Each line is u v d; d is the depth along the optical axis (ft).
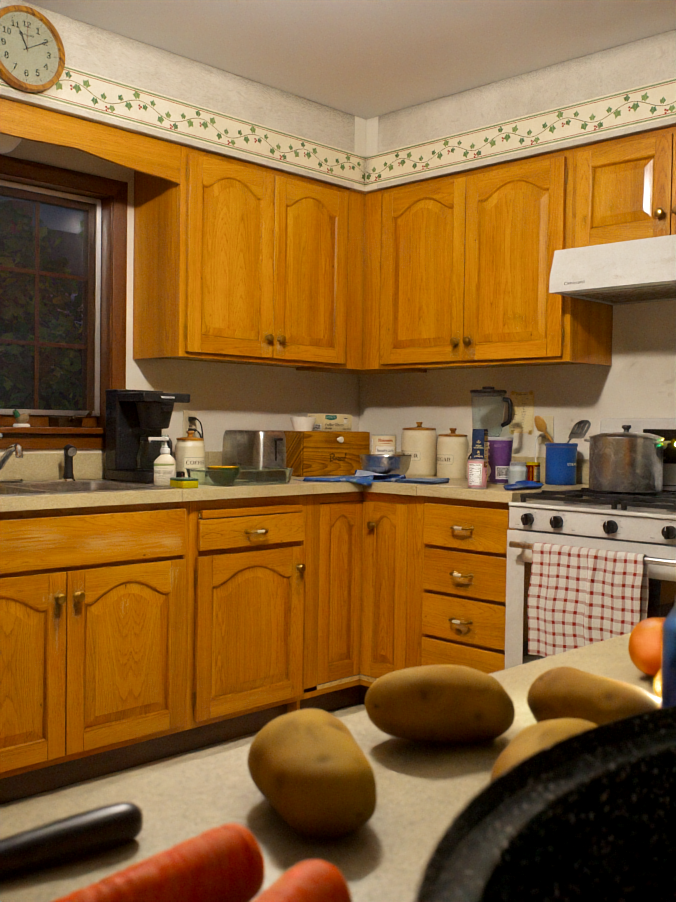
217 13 10.074
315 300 12.939
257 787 1.764
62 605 9.279
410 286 12.982
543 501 10.690
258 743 1.778
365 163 13.498
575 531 9.949
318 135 12.840
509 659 10.494
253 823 1.717
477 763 2.041
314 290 12.920
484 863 0.947
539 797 1.117
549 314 11.444
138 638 9.914
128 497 9.715
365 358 13.667
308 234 12.812
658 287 10.550
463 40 10.682
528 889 1.030
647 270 10.122
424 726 2.072
